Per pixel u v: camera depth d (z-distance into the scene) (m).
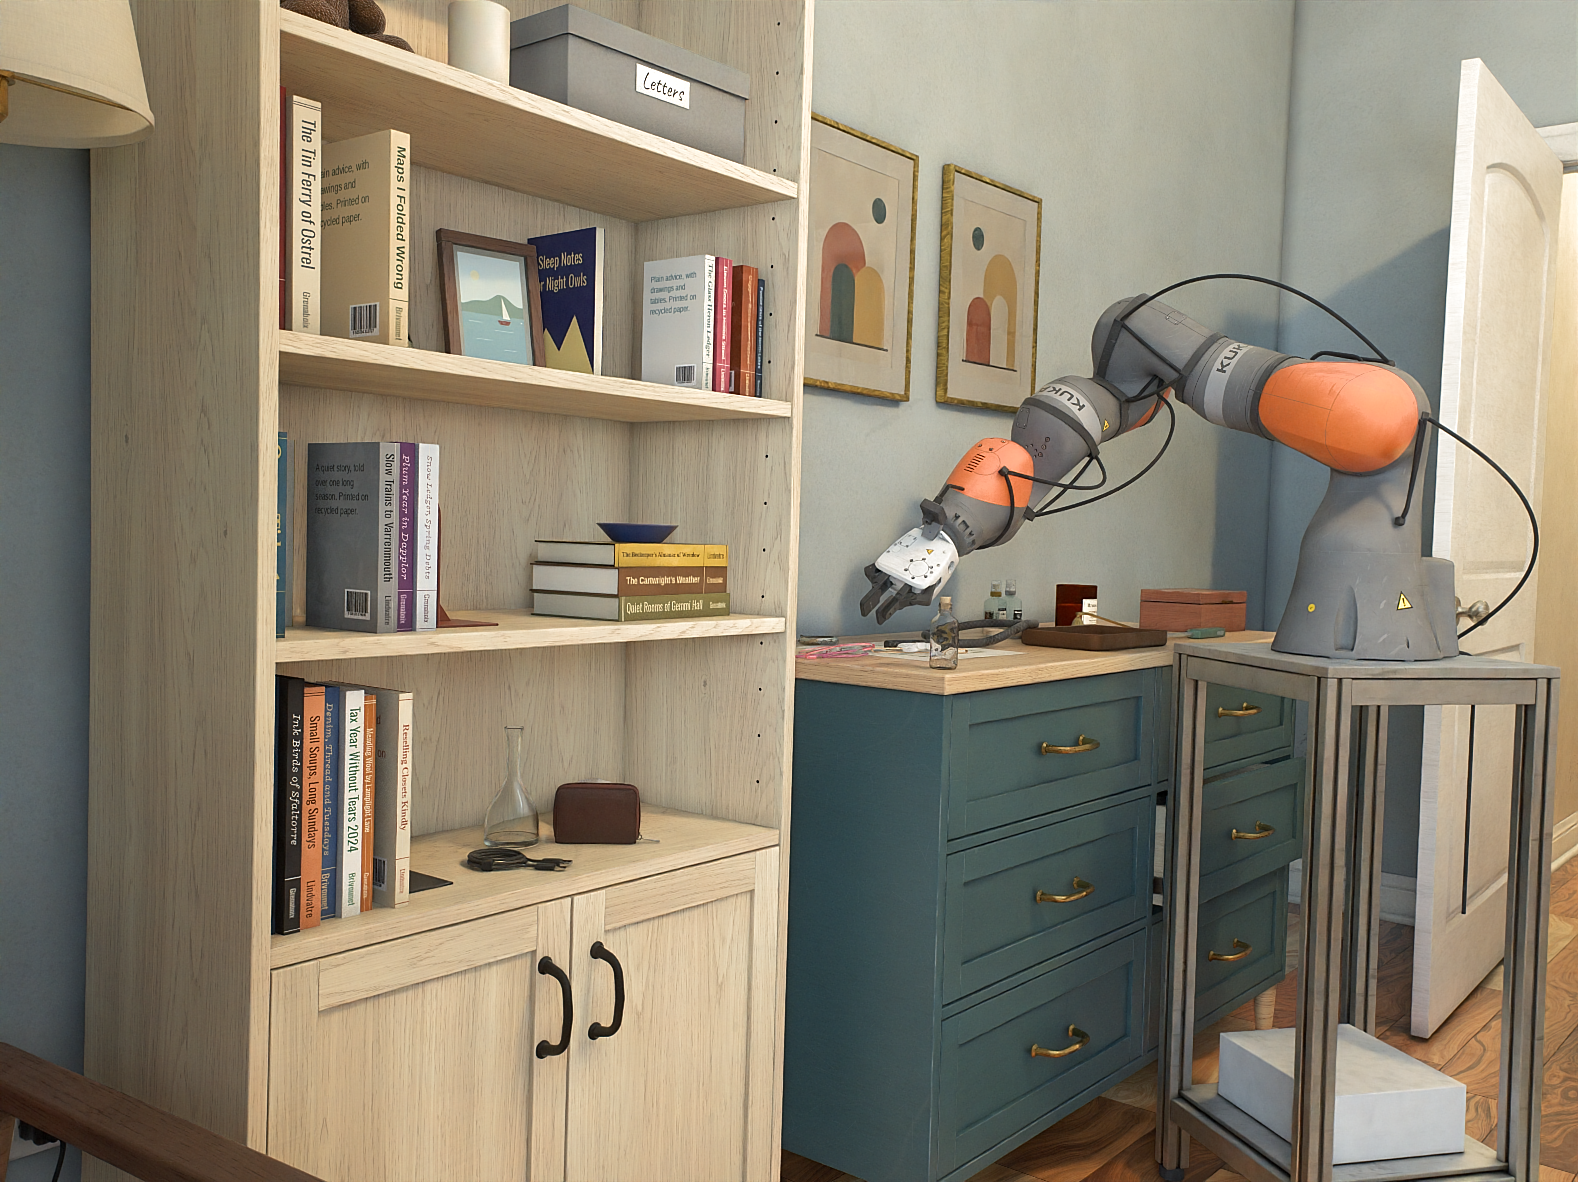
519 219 1.929
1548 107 3.780
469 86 1.483
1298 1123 2.026
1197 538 3.850
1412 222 3.989
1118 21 3.333
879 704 2.004
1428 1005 3.047
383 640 1.434
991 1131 2.098
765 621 1.901
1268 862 2.834
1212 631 2.803
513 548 1.949
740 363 1.903
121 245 1.461
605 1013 1.713
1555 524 4.624
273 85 1.309
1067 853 2.260
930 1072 1.963
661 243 2.065
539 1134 1.630
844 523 2.606
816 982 2.084
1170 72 3.563
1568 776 4.989
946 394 2.810
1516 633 3.612
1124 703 2.393
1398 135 4.009
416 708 1.838
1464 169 2.974
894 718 1.989
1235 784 2.680
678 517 2.054
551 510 1.998
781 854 1.948
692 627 1.789
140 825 1.460
